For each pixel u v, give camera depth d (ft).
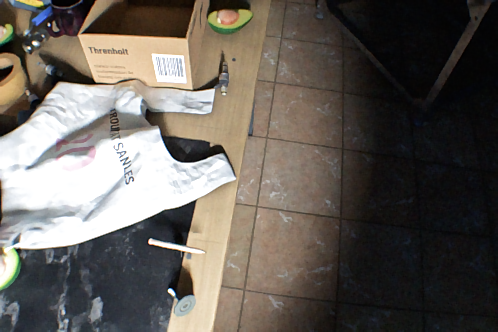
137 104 2.307
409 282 4.716
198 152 2.311
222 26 2.731
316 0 7.558
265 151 5.651
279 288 4.643
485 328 4.409
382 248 4.945
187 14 2.952
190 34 2.279
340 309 4.529
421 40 7.109
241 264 4.780
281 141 5.746
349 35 6.601
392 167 5.592
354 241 4.985
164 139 2.350
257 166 5.511
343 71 6.554
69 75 2.606
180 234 2.046
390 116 6.084
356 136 5.850
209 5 2.959
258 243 4.930
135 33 2.822
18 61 2.455
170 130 2.393
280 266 4.785
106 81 2.545
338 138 5.817
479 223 5.166
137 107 2.304
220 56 2.738
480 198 5.376
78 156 2.084
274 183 5.382
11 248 1.827
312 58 6.673
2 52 2.719
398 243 4.986
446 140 5.893
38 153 2.137
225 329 4.369
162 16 2.932
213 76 2.636
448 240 5.024
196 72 2.650
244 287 4.639
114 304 1.840
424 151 5.764
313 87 6.322
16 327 1.744
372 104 6.194
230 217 2.115
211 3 3.053
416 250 4.941
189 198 2.147
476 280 4.736
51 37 2.807
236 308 4.500
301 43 6.860
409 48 6.962
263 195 5.281
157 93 2.512
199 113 2.464
